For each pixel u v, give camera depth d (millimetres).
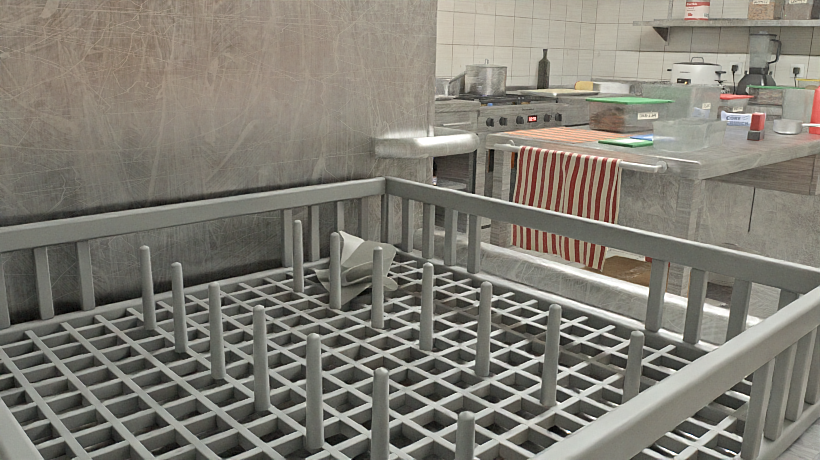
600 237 616
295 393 488
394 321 623
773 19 4320
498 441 430
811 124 2413
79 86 597
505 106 3864
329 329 598
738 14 4667
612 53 5403
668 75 5098
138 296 671
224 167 706
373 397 364
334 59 771
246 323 626
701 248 550
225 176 709
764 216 4076
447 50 4440
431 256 793
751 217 4133
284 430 449
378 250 585
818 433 467
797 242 4059
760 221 4097
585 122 4430
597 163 1847
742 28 4662
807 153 2224
